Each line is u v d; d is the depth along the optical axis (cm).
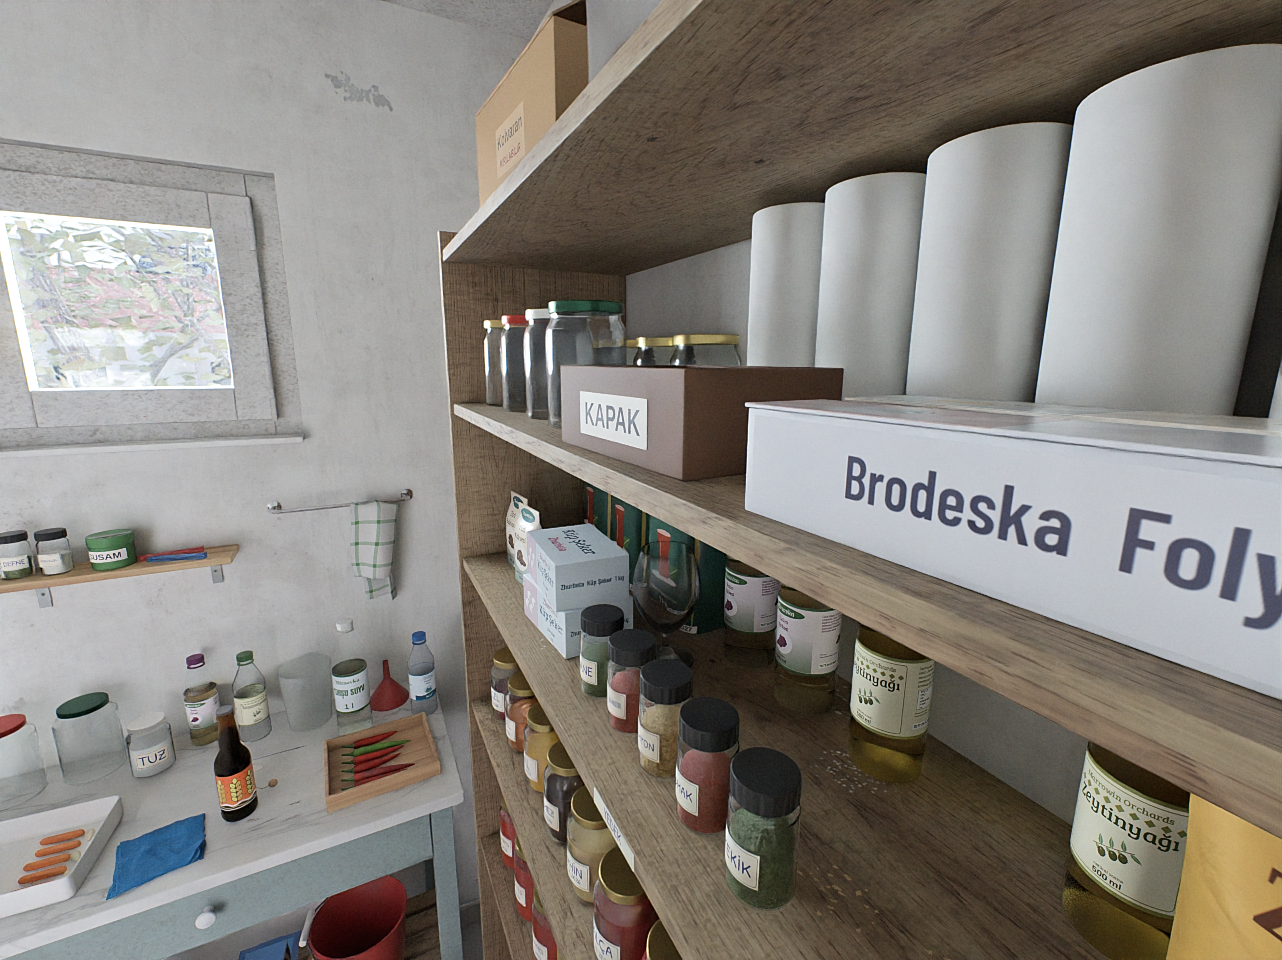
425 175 138.2
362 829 109.2
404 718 136.2
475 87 139.8
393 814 111.9
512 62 142.6
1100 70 30.7
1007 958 33.8
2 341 110.5
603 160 44.9
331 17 124.3
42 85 106.3
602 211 60.3
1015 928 35.6
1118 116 29.1
